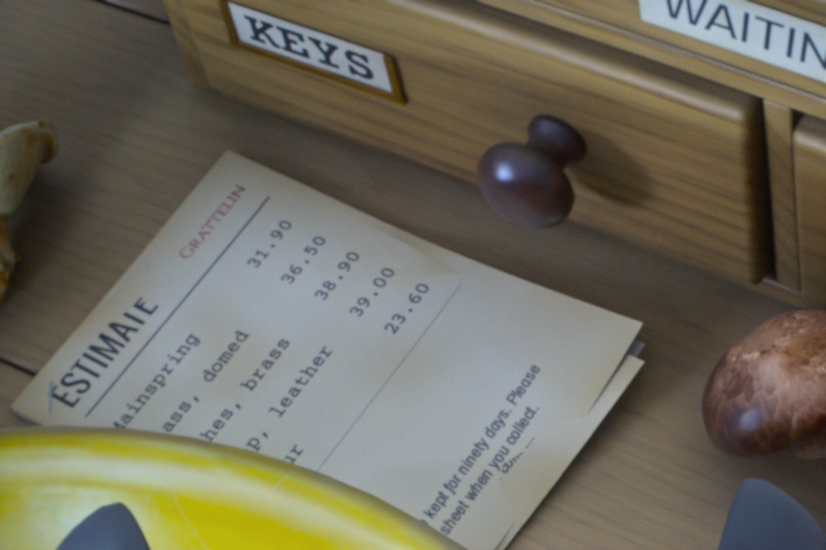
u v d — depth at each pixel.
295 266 0.686
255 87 0.699
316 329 0.674
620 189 0.645
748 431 0.609
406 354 0.666
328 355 0.669
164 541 0.514
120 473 0.504
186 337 0.678
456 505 0.639
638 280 0.671
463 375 0.660
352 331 0.672
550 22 0.607
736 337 0.658
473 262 0.677
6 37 0.752
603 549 0.629
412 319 0.671
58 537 0.519
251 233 0.695
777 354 0.610
